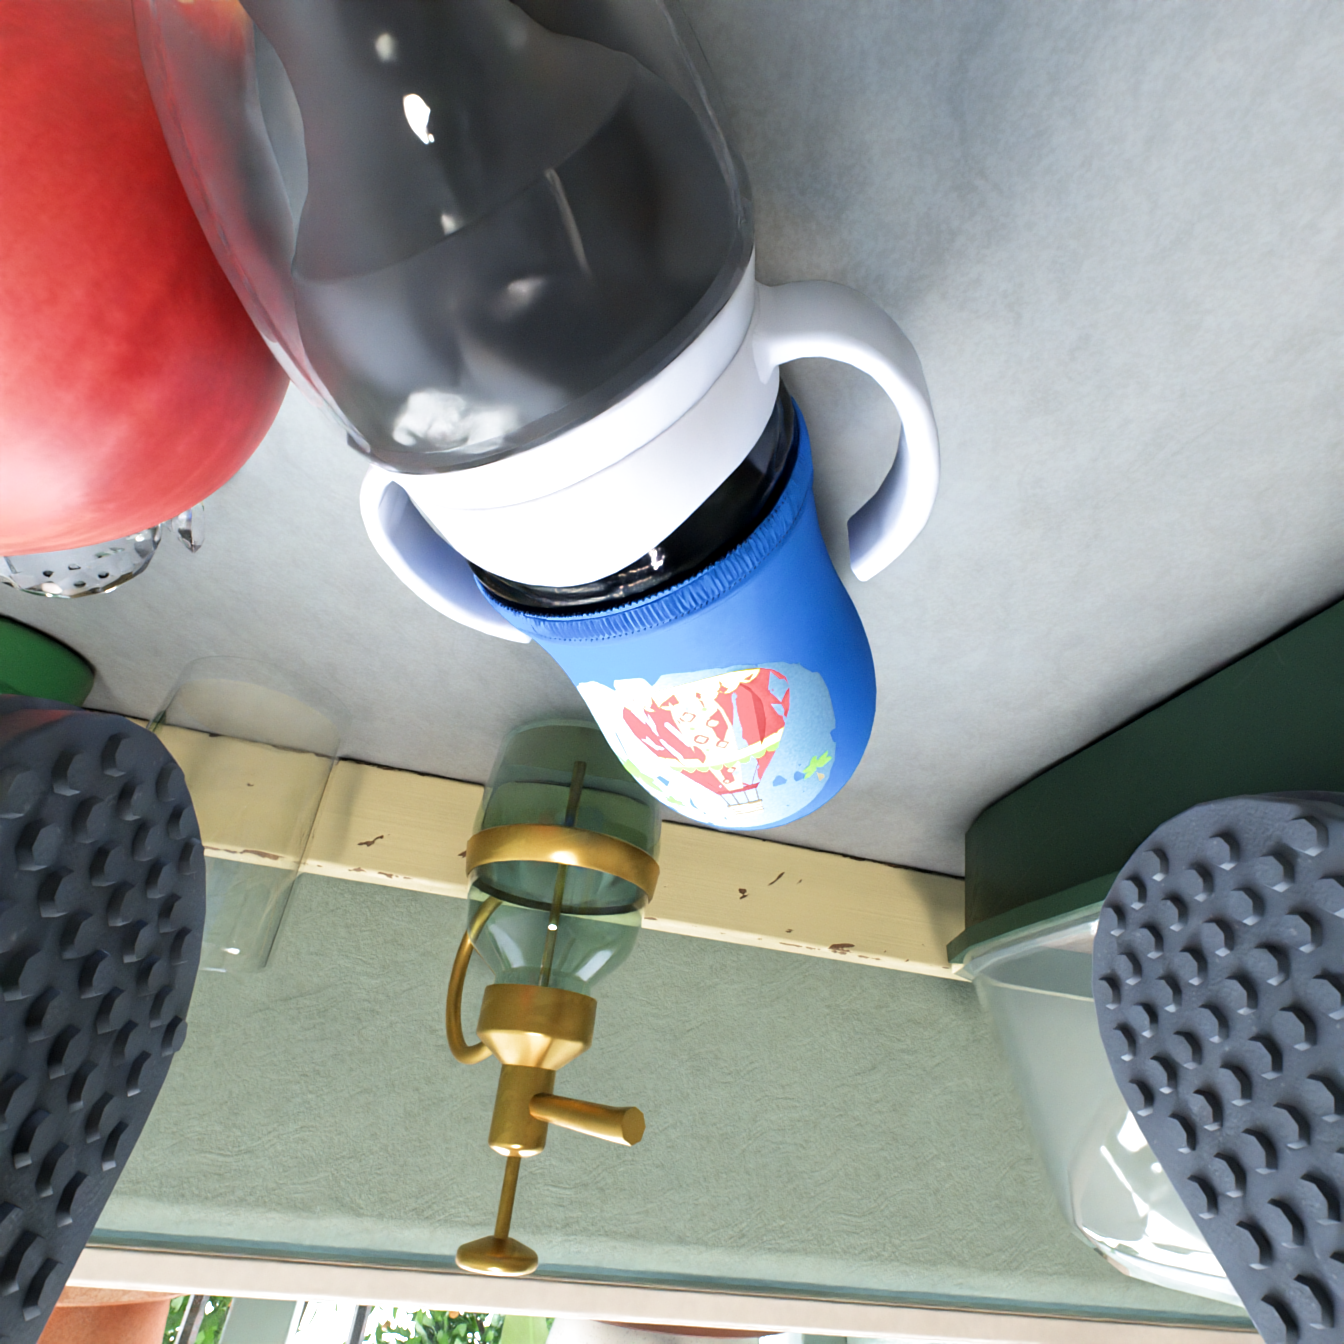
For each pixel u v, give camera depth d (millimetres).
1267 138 104
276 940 305
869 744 267
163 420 93
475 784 334
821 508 172
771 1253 296
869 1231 309
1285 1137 55
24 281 76
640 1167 299
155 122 83
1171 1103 66
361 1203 269
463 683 258
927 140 108
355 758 324
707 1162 306
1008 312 128
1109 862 225
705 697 129
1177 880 67
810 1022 348
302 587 218
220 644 251
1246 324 126
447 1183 279
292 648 249
